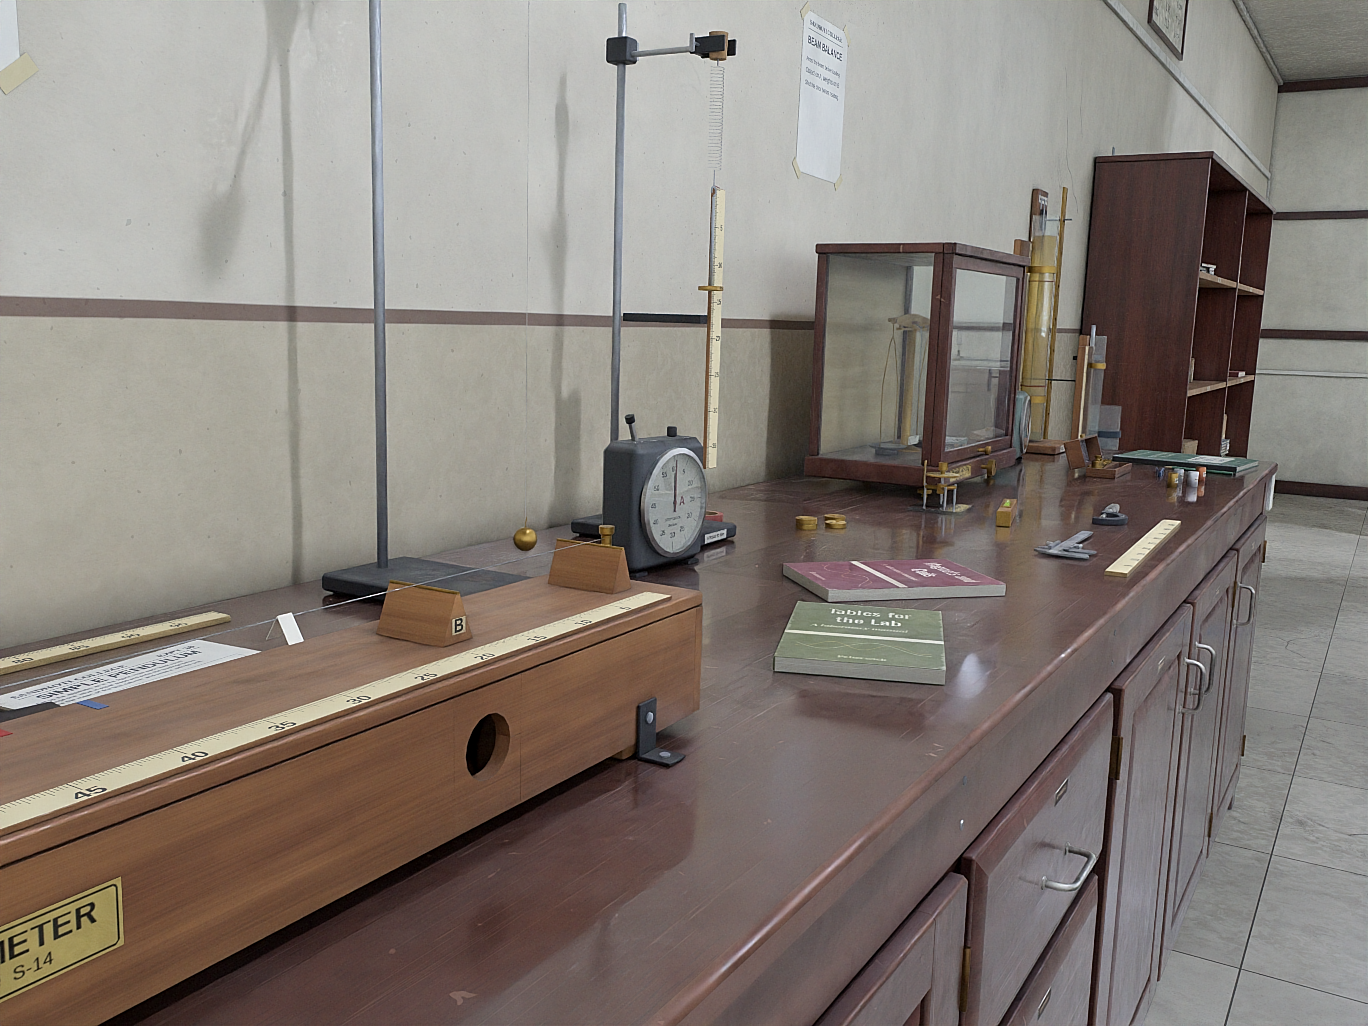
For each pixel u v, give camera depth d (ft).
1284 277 29.670
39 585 3.657
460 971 1.879
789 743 2.930
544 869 2.229
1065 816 4.140
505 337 5.401
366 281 4.653
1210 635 7.172
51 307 3.597
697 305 6.817
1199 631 6.735
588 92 5.735
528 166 5.412
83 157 3.633
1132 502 7.220
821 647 3.626
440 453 5.116
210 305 4.065
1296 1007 7.170
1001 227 11.549
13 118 3.446
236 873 1.826
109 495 3.822
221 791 1.785
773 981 2.244
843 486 7.561
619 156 5.451
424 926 2.012
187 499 4.069
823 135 7.974
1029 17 11.574
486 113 5.137
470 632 2.486
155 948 1.716
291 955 1.913
